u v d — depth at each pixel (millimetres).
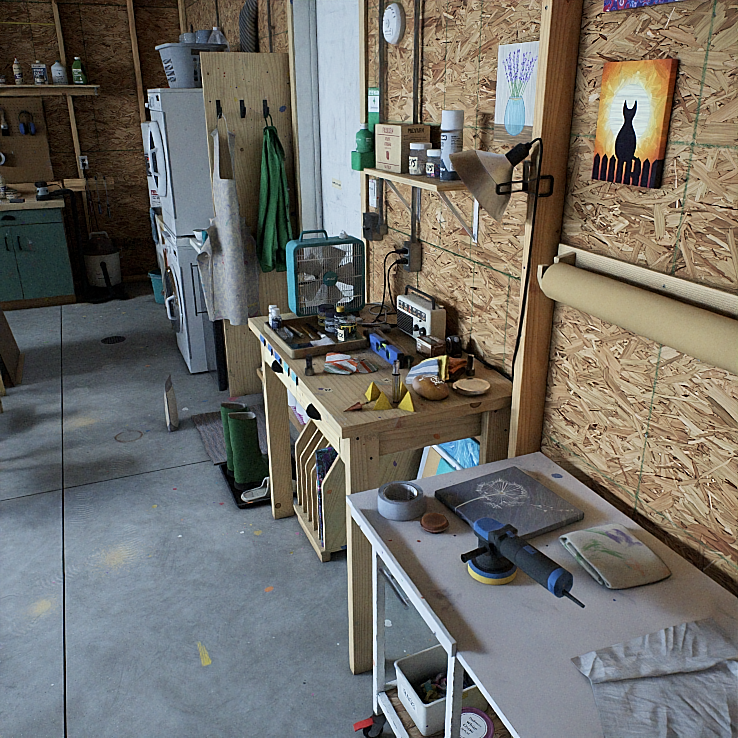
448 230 2363
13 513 3060
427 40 2304
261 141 3775
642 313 1409
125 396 4243
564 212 1786
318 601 2521
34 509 3089
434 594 1394
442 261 2436
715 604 1363
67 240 6422
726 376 1397
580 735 1086
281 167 3749
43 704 2100
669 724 1103
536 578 1308
